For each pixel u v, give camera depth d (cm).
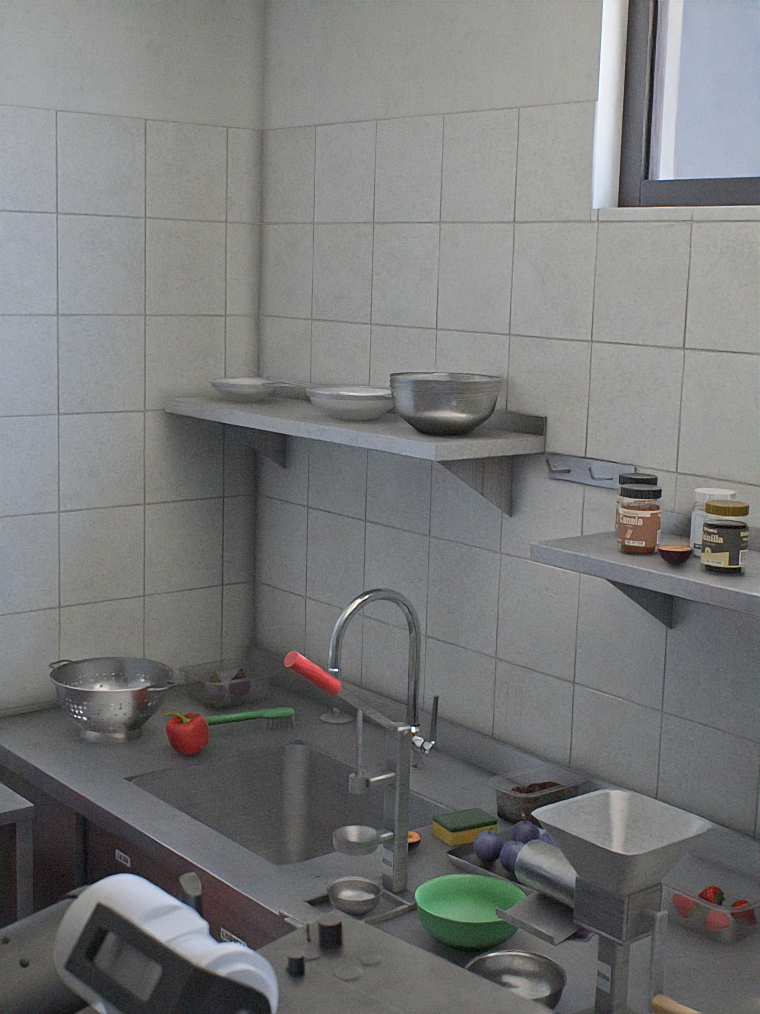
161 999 67.7
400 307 293.1
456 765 283.5
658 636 248.0
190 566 329.4
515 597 274.1
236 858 236.4
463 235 277.3
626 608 253.1
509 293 269.1
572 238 256.0
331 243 308.8
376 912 218.2
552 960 192.9
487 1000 86.3
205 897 237.3
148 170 308.8
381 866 234.9
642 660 251.2
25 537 302.9
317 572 321.9
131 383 313.4
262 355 331.6
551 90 257.7
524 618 272.7
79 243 301.2
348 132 301.5
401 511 297.9
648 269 243.4
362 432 263.4
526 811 252.3
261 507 336.7
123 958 73.3
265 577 337.7
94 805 259.1
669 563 218.9
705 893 221.9
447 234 280.8
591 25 249.4
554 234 259.3
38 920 95.7
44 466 303.3
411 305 290.5
